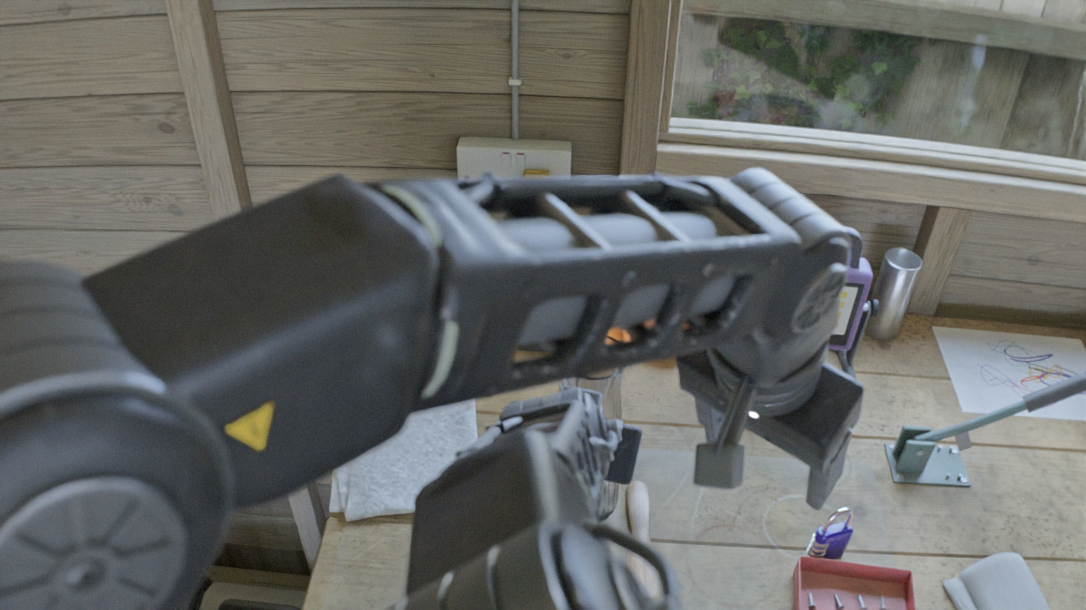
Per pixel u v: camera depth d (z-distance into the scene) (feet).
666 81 3.367
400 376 0.845
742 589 2.877
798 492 3.171
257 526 5.797
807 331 1.458
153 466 0.671
